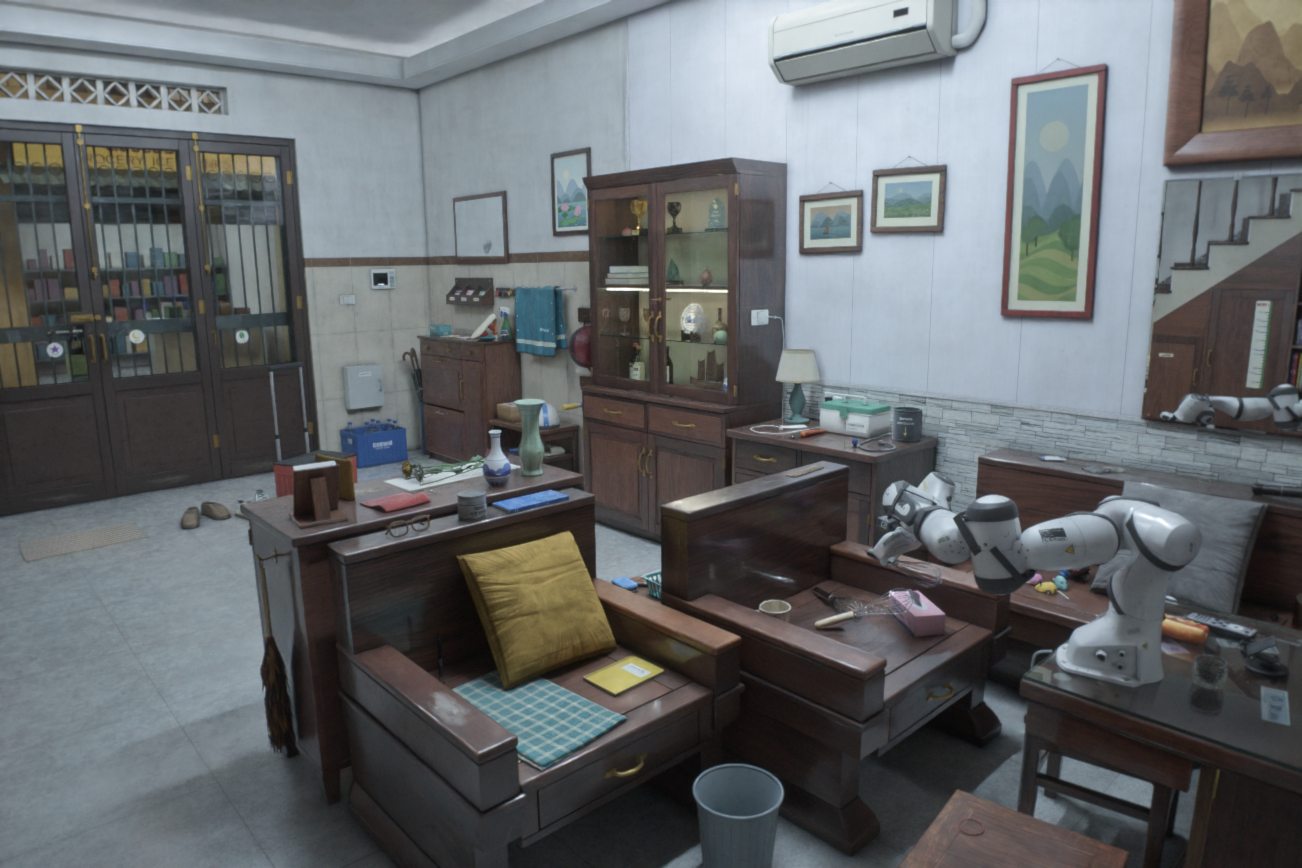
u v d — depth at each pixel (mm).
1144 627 1792
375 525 2278
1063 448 3243
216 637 3394
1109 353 3069
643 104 4694
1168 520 1711
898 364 3736
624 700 2119
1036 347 3269
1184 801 2259
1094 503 2968
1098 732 1758
